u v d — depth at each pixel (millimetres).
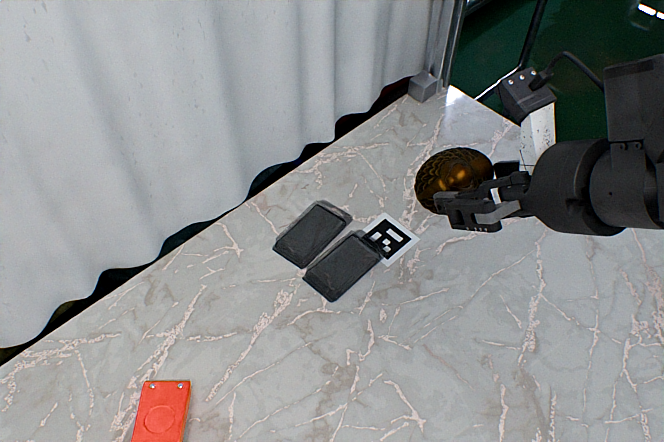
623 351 793
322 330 808
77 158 687
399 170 994
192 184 855
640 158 401
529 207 483
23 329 773
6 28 550
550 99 482
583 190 451
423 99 1094
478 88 2481
